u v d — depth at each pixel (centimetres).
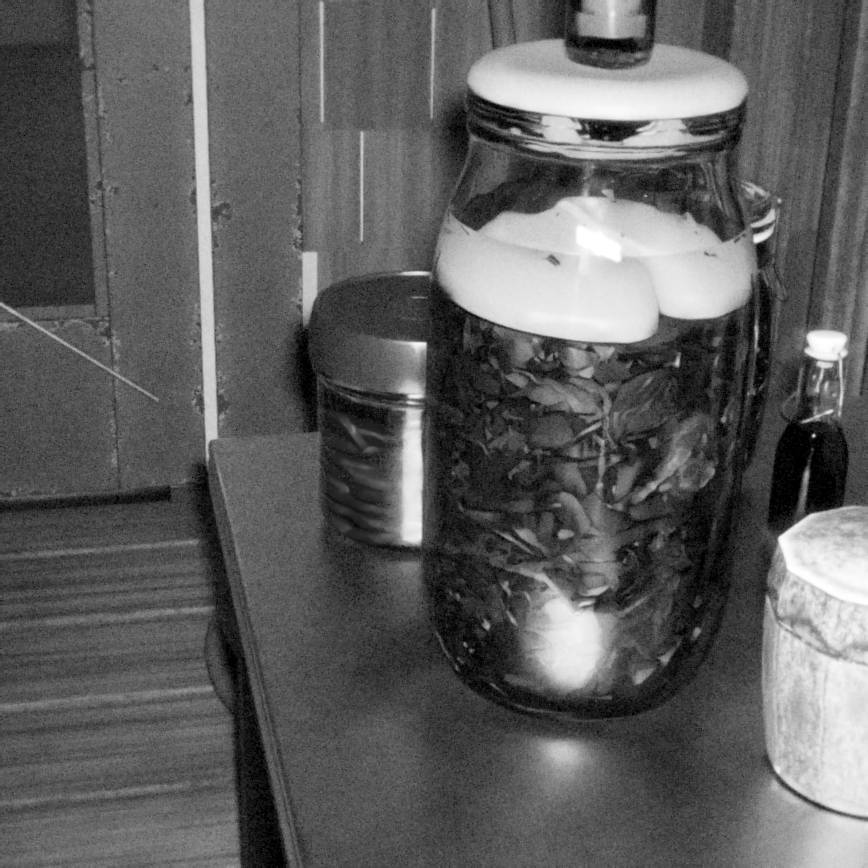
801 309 193.1
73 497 181.5
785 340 194.6
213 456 97.2
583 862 63.9
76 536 174.0
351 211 176.7
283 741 70.8
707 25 174.5
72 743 139.9
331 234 177.2
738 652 78.3
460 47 172.2
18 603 161.0
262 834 107.6
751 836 65.6
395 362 81.0
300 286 177.4
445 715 72.9
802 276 191.5
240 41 165.6
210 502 182.0
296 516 90.1
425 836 65.1
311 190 174.9
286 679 75.2
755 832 65.8
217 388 180.2
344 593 82.5
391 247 179.3
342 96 171.5
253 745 104.7
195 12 165.5
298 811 66.4
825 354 83.9
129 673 150.0
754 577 85.0
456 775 68.8
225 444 98.5
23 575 166.1
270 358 180.0
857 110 158.0
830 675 64.0
